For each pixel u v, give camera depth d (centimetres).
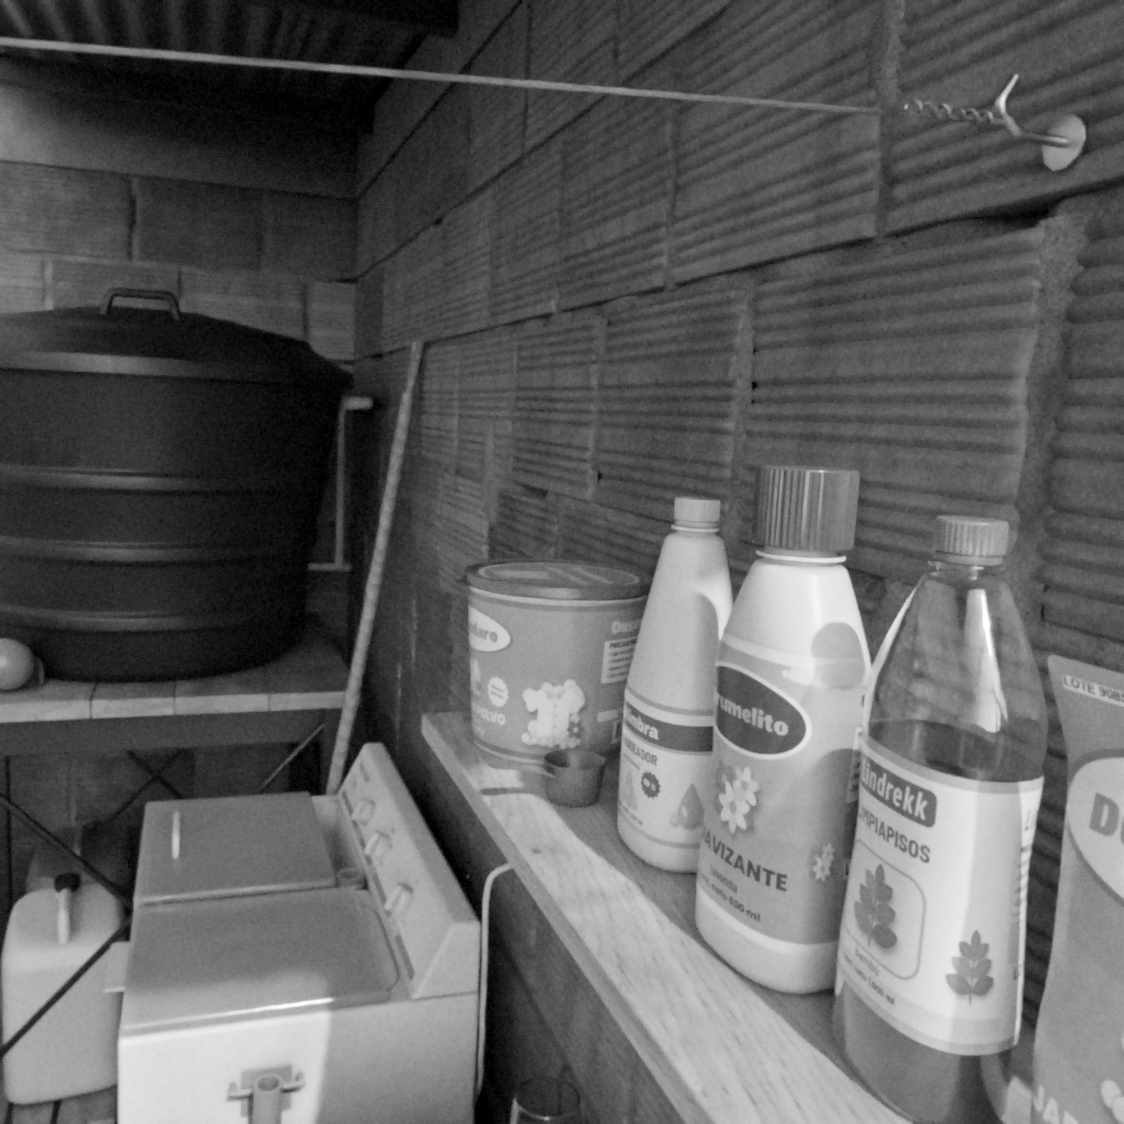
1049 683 54.5
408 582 218.8
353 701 208.0
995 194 58.4
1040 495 56.1
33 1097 215.9
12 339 191.2
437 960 135.4
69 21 212.0
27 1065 214.6
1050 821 54.2
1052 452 55.4
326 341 291.9
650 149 102.3
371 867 170.3
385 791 182.3
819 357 75.0
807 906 55.5
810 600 55.2
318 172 284.7
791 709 54.7
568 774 81.5
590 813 81.2
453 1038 137.7
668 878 70.3
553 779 82.2
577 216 122.0
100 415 192.6
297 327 288.7
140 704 200.9
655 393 101.3
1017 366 56.8
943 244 63.7
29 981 212.3
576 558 123.0
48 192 264.9
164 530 202.4
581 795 81.9
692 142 93.7
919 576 64.6
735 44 86.5
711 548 70.7
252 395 204.3
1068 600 53.6
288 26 205.4
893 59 66.4
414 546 211.9
